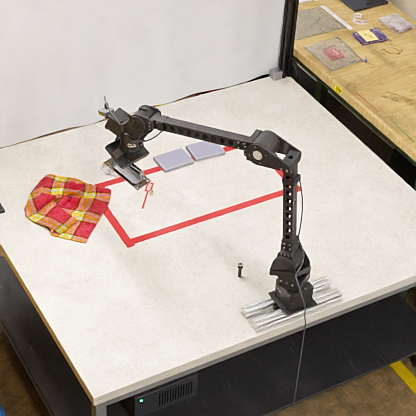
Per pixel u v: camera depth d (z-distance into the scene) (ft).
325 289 11.093
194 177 12.459
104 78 12.928
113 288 10.953
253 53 13.907
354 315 13.009
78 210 11.852
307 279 10.643
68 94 12.798
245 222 11.870
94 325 10.534
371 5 15.171
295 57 14.464
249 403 11.856
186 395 11.822
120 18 12.494
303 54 14.110
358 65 13.961
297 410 12.773
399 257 11.538
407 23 14.787
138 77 13.165
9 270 13.334
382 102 13.307
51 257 11.272
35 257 11.260
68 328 10.486
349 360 12.429
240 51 13.747
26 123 12.716
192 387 11.790
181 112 13.485
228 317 10.709
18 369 13.062
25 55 12.155
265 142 9.738
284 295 10.637
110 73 12.927
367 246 11.654
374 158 12.920
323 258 11.467
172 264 11.278
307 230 11.815
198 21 13.162
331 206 12.163
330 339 12.677
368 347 12.605
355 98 13.348
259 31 13.751
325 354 12.485
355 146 13.094
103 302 10.789
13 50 12.028
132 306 10.764
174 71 13.391
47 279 11.010
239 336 10.513
